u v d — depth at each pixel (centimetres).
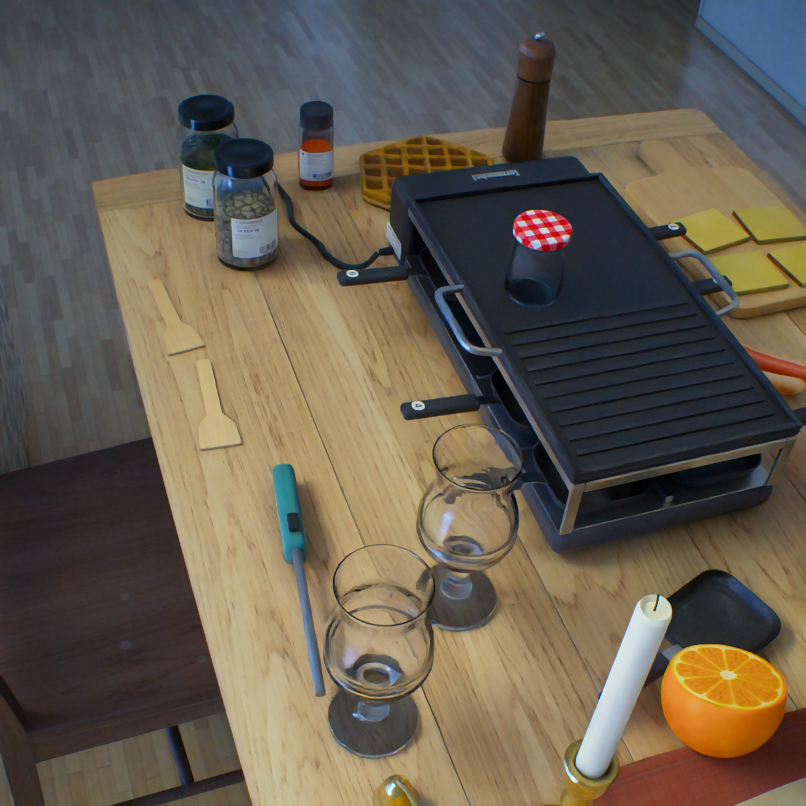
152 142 280.7
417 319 123.0
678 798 86.1
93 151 276.6
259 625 94.7
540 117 140.9
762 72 323.2
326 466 107.4
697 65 330.9
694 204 139.4
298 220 134.3
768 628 97.2
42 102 292.2
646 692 92.7
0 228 252.8
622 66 326.1
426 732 88.9
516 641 95.4
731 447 97.1
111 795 162.0
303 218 134.6
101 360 224.5
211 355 117.0
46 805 160.1
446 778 86.3
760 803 86.2
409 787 82.9
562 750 88.6
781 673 94.7
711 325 107.8
